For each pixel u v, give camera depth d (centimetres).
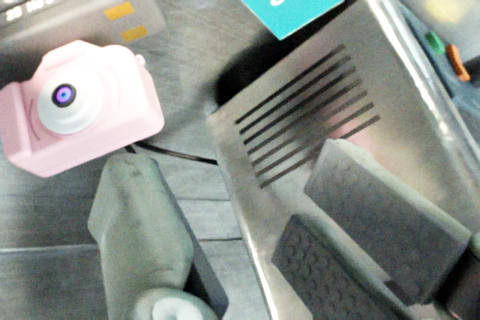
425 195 32.0
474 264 10.0
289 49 43.1
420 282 10.6
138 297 6.8
